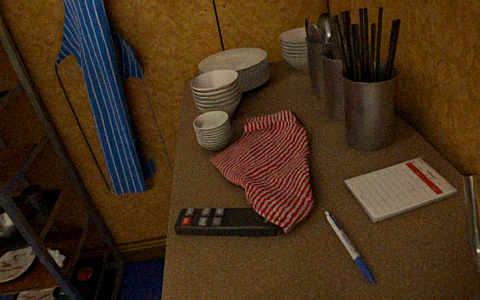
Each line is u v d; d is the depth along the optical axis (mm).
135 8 1039
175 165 711
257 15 1089
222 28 1100
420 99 656
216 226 513
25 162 1032
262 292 425
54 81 1131
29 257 1259
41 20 1023
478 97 483
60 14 1021
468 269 390
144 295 1435
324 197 552
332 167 613
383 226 477
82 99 1176
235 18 1087
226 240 512
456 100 539
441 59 557
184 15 1067
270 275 445
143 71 1148
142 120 1242
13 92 1032
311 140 698
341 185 568
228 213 533
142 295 1436
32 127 1210
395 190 522
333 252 457
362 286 404
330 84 717
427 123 648
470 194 338
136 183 1244
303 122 764
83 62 1040
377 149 630
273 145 685
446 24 521
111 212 1451
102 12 955
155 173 1366
